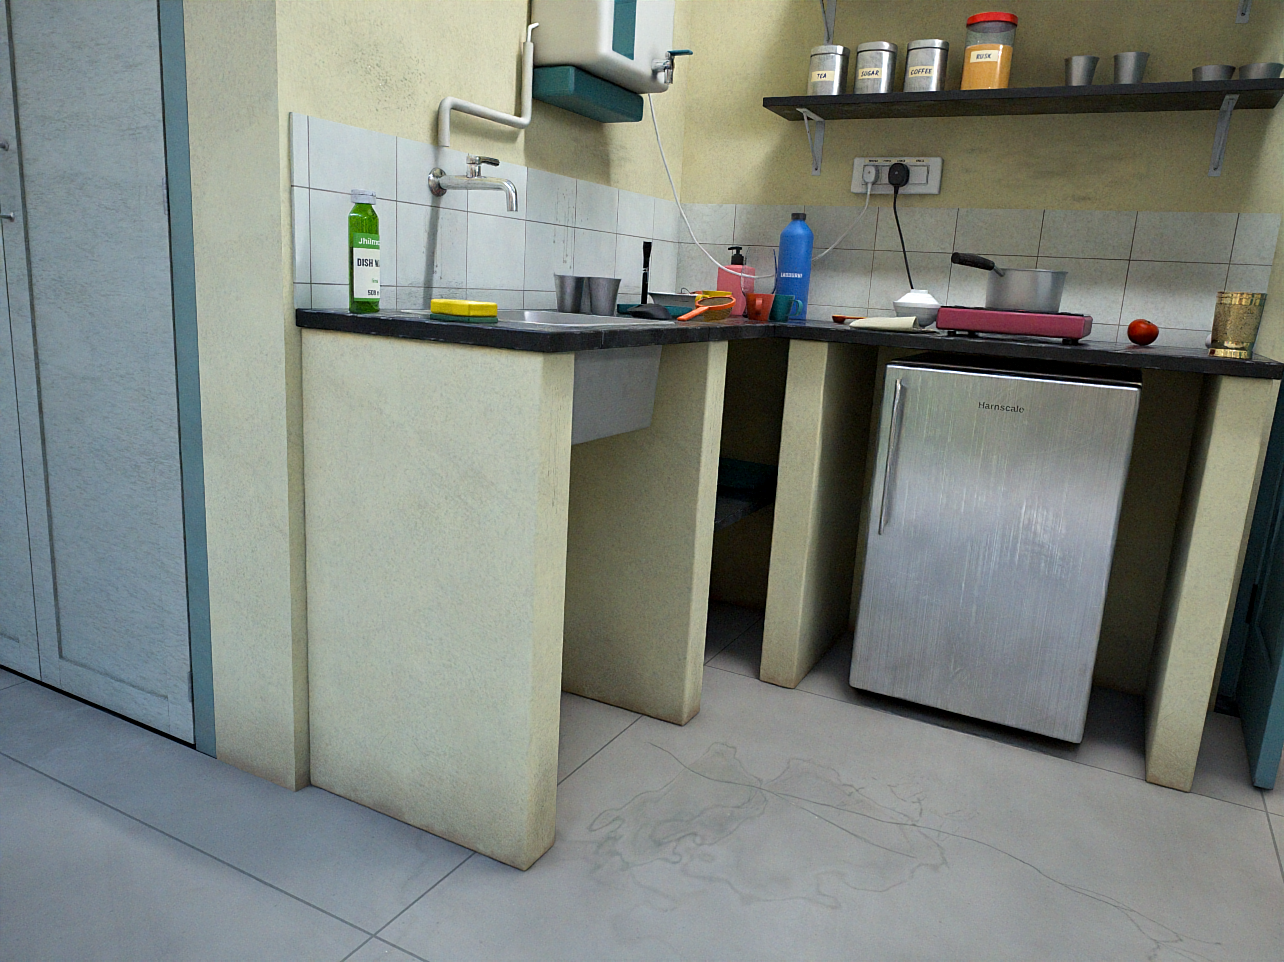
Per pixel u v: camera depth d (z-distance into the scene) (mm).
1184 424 2152
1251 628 2224
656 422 1895
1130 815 1743
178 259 1572
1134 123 2102
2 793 1599
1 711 1878
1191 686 1801
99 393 1745
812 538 2151
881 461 2020
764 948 1334
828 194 2449
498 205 1907
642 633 1993
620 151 2319
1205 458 1752
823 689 2215
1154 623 2249
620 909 1399
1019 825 1688
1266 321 2047
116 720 1870
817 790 1765
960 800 1760
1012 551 1922
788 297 2235
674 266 2663
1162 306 2126
